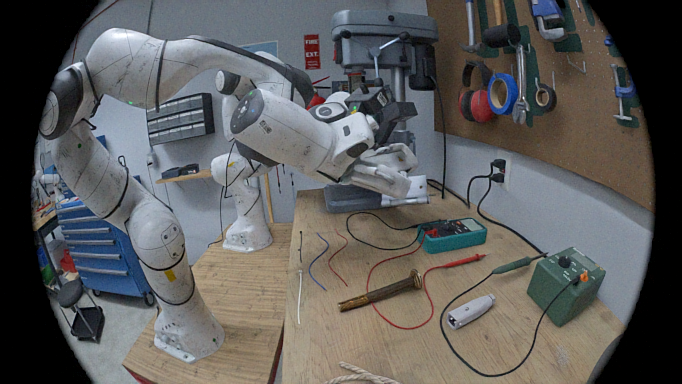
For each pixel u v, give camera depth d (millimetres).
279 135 316
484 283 442
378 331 367
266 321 617
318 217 805
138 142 1455
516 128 564
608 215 301
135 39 216
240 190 904
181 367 427
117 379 729
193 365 443
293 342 351
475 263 509
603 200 317
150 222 336
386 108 530
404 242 629
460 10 660
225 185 891
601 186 321
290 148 334
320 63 1492
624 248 245
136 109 1371
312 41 1435
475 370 261
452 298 418
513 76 526
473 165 842
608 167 282
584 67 280
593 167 325
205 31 1293
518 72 459
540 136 479
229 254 949
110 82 216
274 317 633
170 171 1441
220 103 1485
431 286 459
